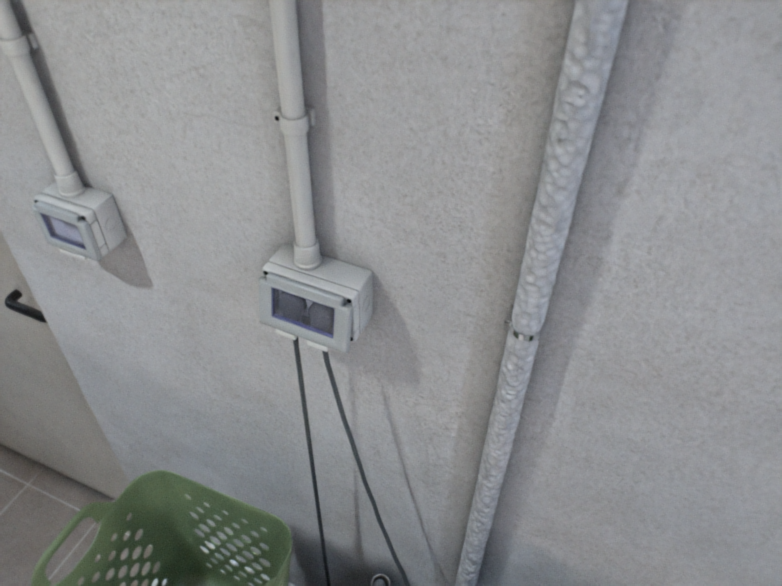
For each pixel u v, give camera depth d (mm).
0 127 984
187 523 1202
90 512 1024
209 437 1388
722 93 530
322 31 649
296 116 694
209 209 901
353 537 1407
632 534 971
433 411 984
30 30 823
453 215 728
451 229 742
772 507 811
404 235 778
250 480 1444
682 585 1001
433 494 1144
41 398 1982
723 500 840
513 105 614
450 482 1094
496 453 911
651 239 643
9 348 1831
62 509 2318
